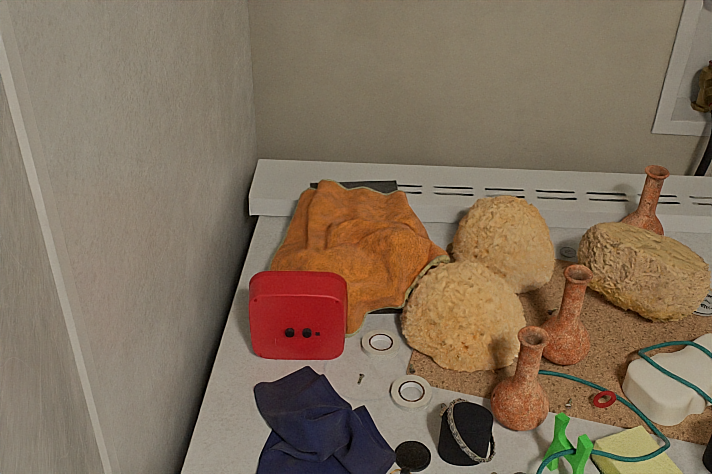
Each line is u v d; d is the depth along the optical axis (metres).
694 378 0.920
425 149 1.513
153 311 0.836
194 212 0.980
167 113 0.845
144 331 0.809
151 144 0.798
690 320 1.056
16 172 0.471
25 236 0.461
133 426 0.792
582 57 1.387
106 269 0.693
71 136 0.604
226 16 1.090
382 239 1.017
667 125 1.444
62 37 0.579
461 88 1.436
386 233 1.015
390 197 1.130
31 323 0.427
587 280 0.912
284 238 1.129
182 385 0.970
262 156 1.548
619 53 1.378
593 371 0.979
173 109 0.866
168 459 0.926
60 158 0.587
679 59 1.371
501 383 0.904
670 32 1.350
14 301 0.389
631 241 1.028
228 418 0.915
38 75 0.545
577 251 1.072
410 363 0.984
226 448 0.881
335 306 0.928
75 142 0.612
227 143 1.142
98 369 0.688
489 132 1.483
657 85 1.407
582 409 0.929
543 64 1.399
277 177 1.264
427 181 1.265
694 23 1.333
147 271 0.808
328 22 1.382
